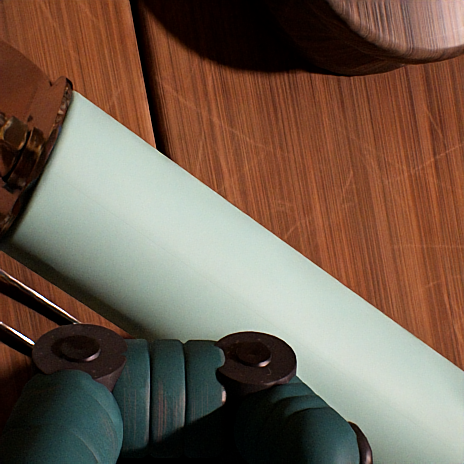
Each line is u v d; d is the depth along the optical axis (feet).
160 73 1.209
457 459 0.821
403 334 0.831
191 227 0.752
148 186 0.744
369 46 1.130
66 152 0.721
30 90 0.840
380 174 1.299
